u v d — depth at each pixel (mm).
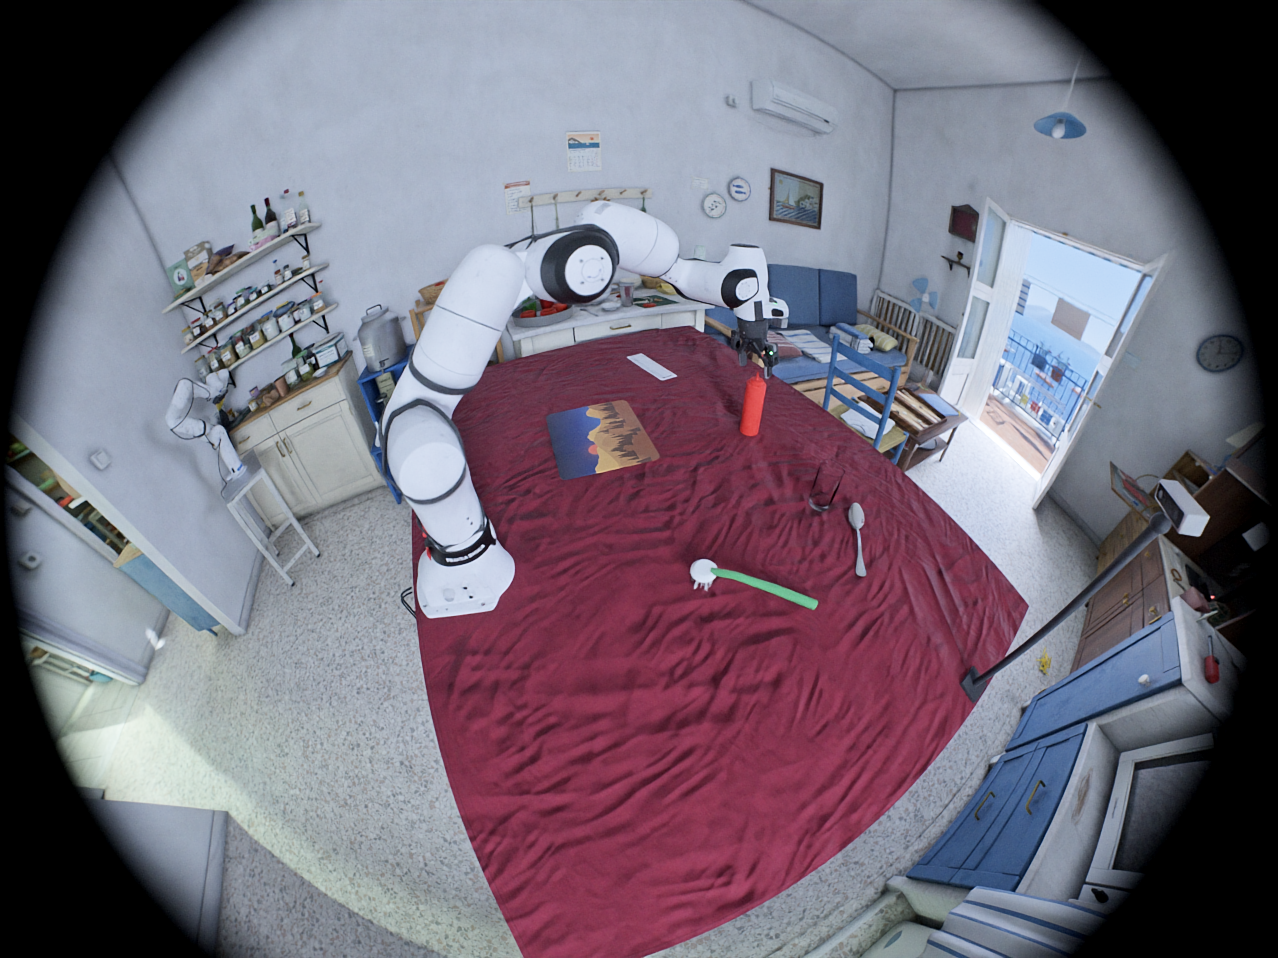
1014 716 806
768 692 535
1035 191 944
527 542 783
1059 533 1510
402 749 959
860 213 2376
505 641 614
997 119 839
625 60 1076
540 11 689
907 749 405
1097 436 1234
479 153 1282
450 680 548
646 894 291
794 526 797
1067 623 1016
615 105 1319
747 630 624
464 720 496
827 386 1548
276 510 1640
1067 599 1123
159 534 654
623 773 448
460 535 572
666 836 368
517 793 413
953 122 1155
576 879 309
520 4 624
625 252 488
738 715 510
